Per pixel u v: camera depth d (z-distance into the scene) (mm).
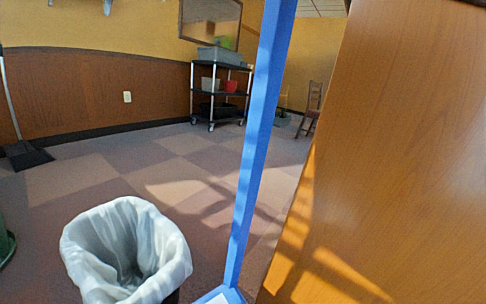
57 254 590
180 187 1112
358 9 211
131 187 1038
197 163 1435
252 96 233
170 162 1388
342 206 304
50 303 439
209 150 1709
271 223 934
